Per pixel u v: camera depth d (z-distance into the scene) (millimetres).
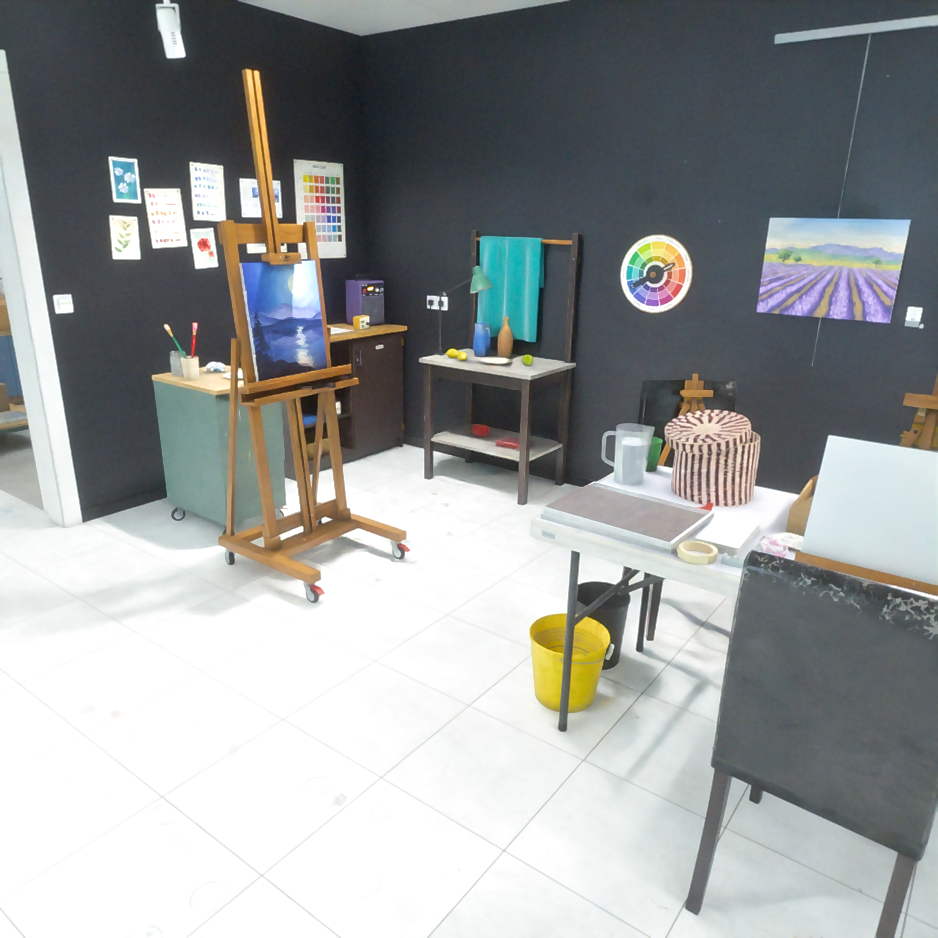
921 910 1818
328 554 3677
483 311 4703
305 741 2362
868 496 1762
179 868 1894
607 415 4450
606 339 4328
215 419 3546
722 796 1730
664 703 2584
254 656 2813
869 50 3234
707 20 3584
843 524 1786
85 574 3425
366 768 2253
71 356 3769
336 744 2351
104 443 4007
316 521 3924
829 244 3485
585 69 3999
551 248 4390
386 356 5058
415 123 4739
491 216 4579
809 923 1778
